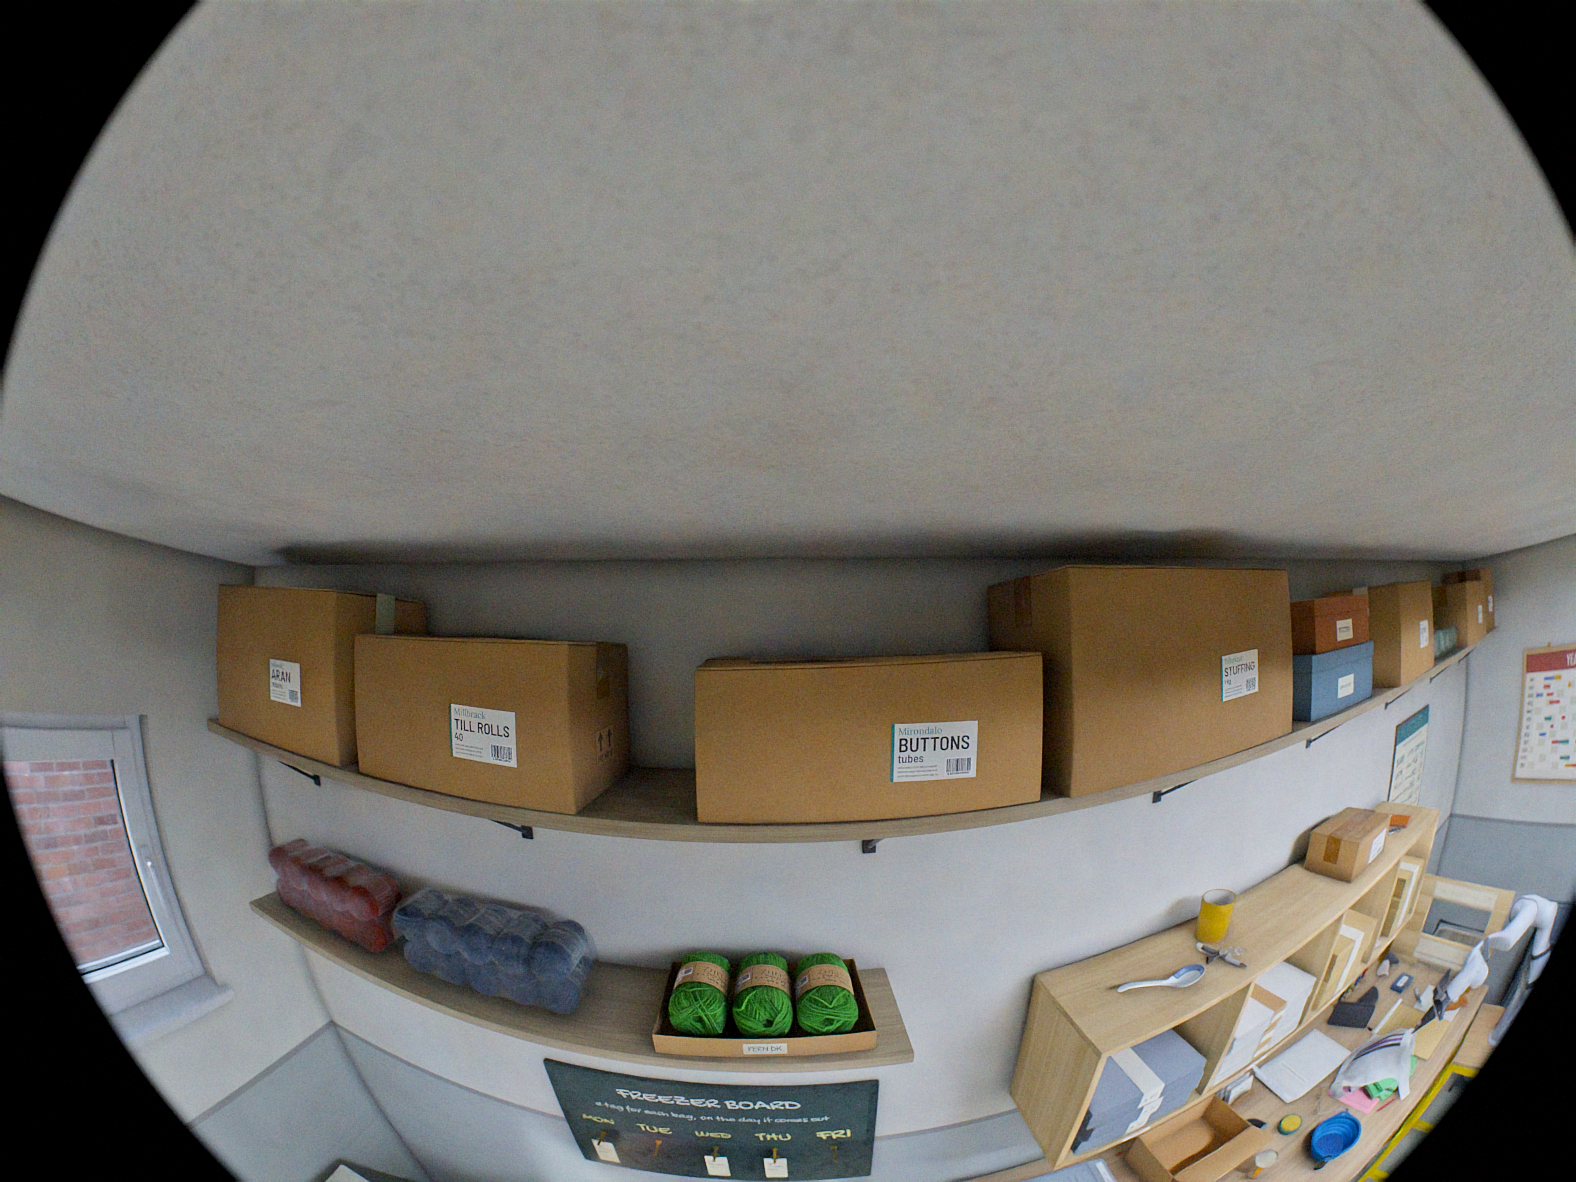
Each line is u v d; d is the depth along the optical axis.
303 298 0.116
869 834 0.513
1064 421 0.288
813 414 0.291
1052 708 0.580
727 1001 0.567
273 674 0.484
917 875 0.752
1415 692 0.874
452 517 0.478
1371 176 0.053
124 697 0.282
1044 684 0.603
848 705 0.537
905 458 0.365
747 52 0.077
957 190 0.123
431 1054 0.598
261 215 0.068
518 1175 0.527
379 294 0.134
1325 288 0.114
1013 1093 0.644
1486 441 0.147
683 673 0.779
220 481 0.256
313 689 0.491
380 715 0.496
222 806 0.513
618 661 0.702
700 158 0.111
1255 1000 0.530
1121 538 0.660
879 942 0.730
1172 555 0.818
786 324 0.200
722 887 0.732
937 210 0.133
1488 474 0.197
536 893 0.706
